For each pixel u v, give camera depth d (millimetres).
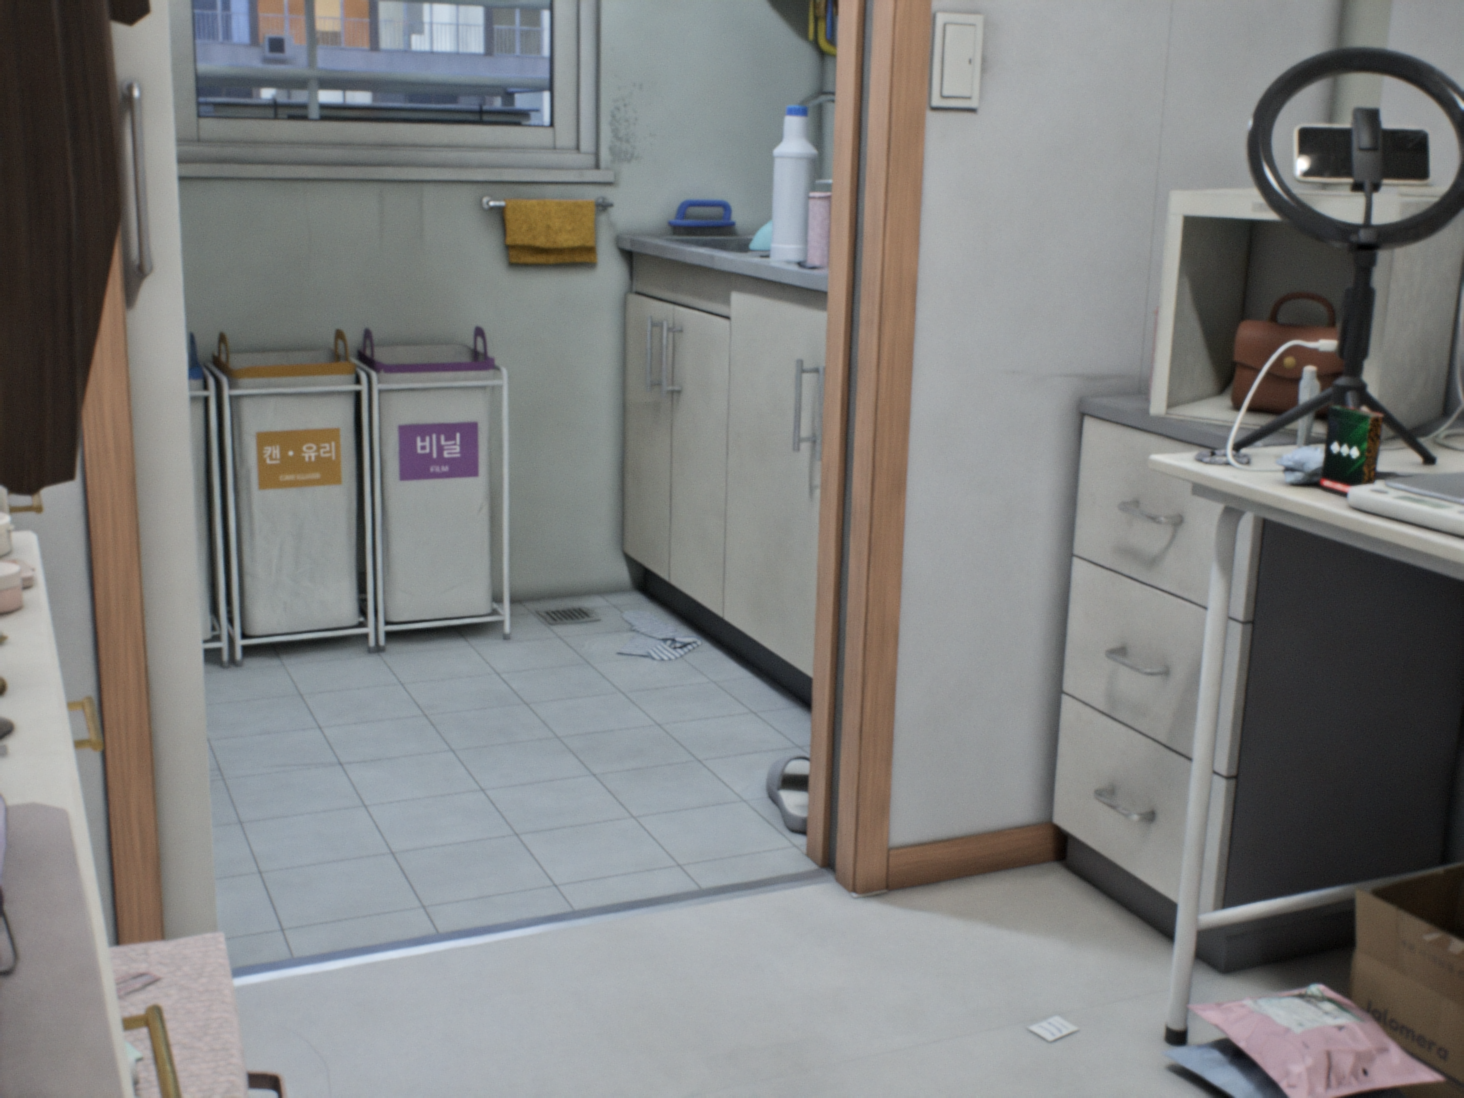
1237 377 2313
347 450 3497
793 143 3177
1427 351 2242
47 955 740
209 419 3597
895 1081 2021
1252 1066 1988
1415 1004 1993
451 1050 2062
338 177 3603
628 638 3743
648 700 3342
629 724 3204
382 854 2608
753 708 3312
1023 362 2416
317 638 3682
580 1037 2100
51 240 389
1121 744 2421
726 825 2752
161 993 1287
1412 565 2262
